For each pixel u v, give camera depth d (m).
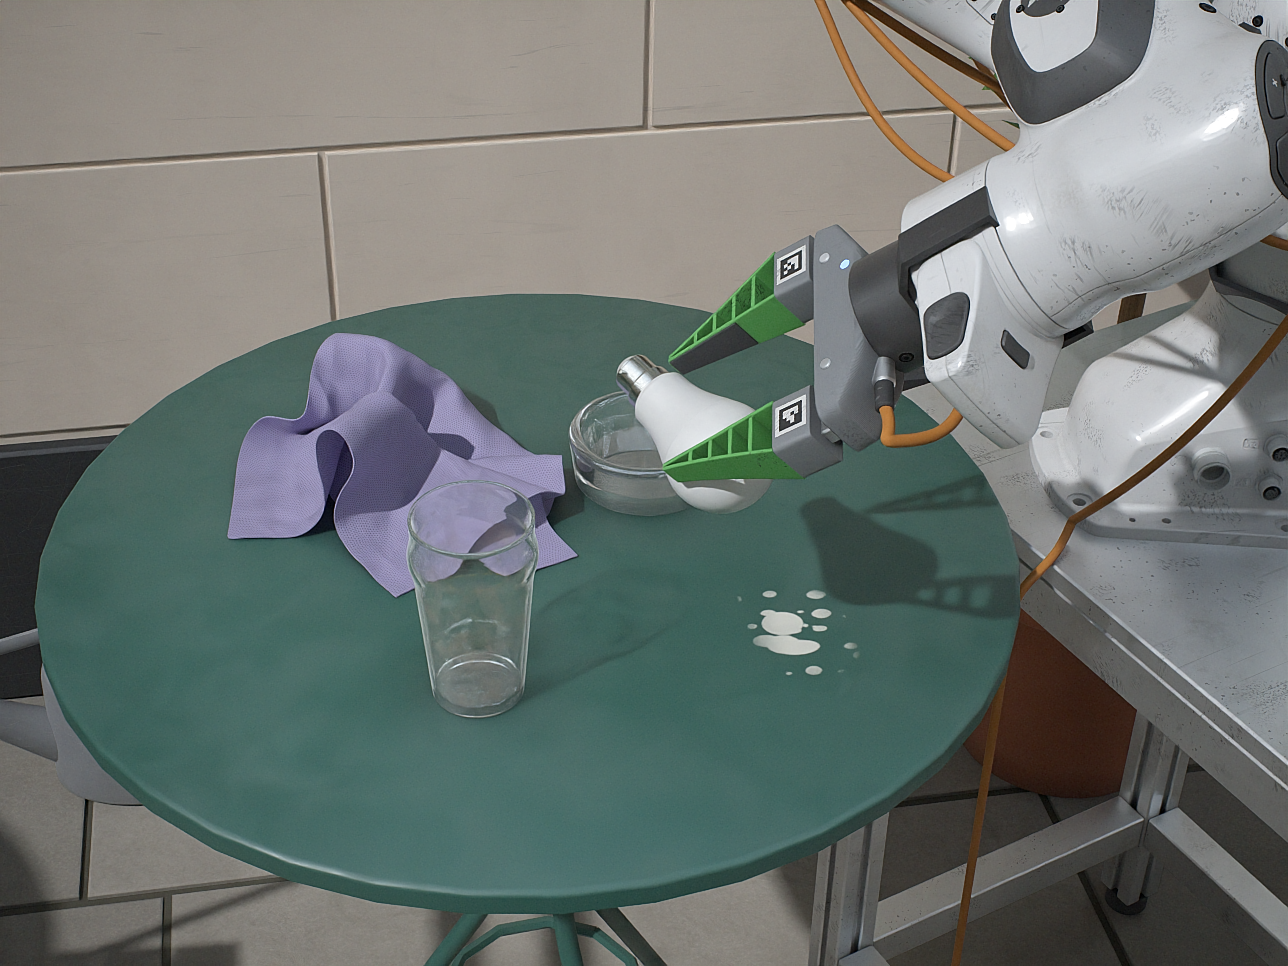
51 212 1.848
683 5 1.843
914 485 1.270
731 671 1.118
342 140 1.859
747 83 1.901
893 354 0.934
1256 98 0.820
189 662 1.117
